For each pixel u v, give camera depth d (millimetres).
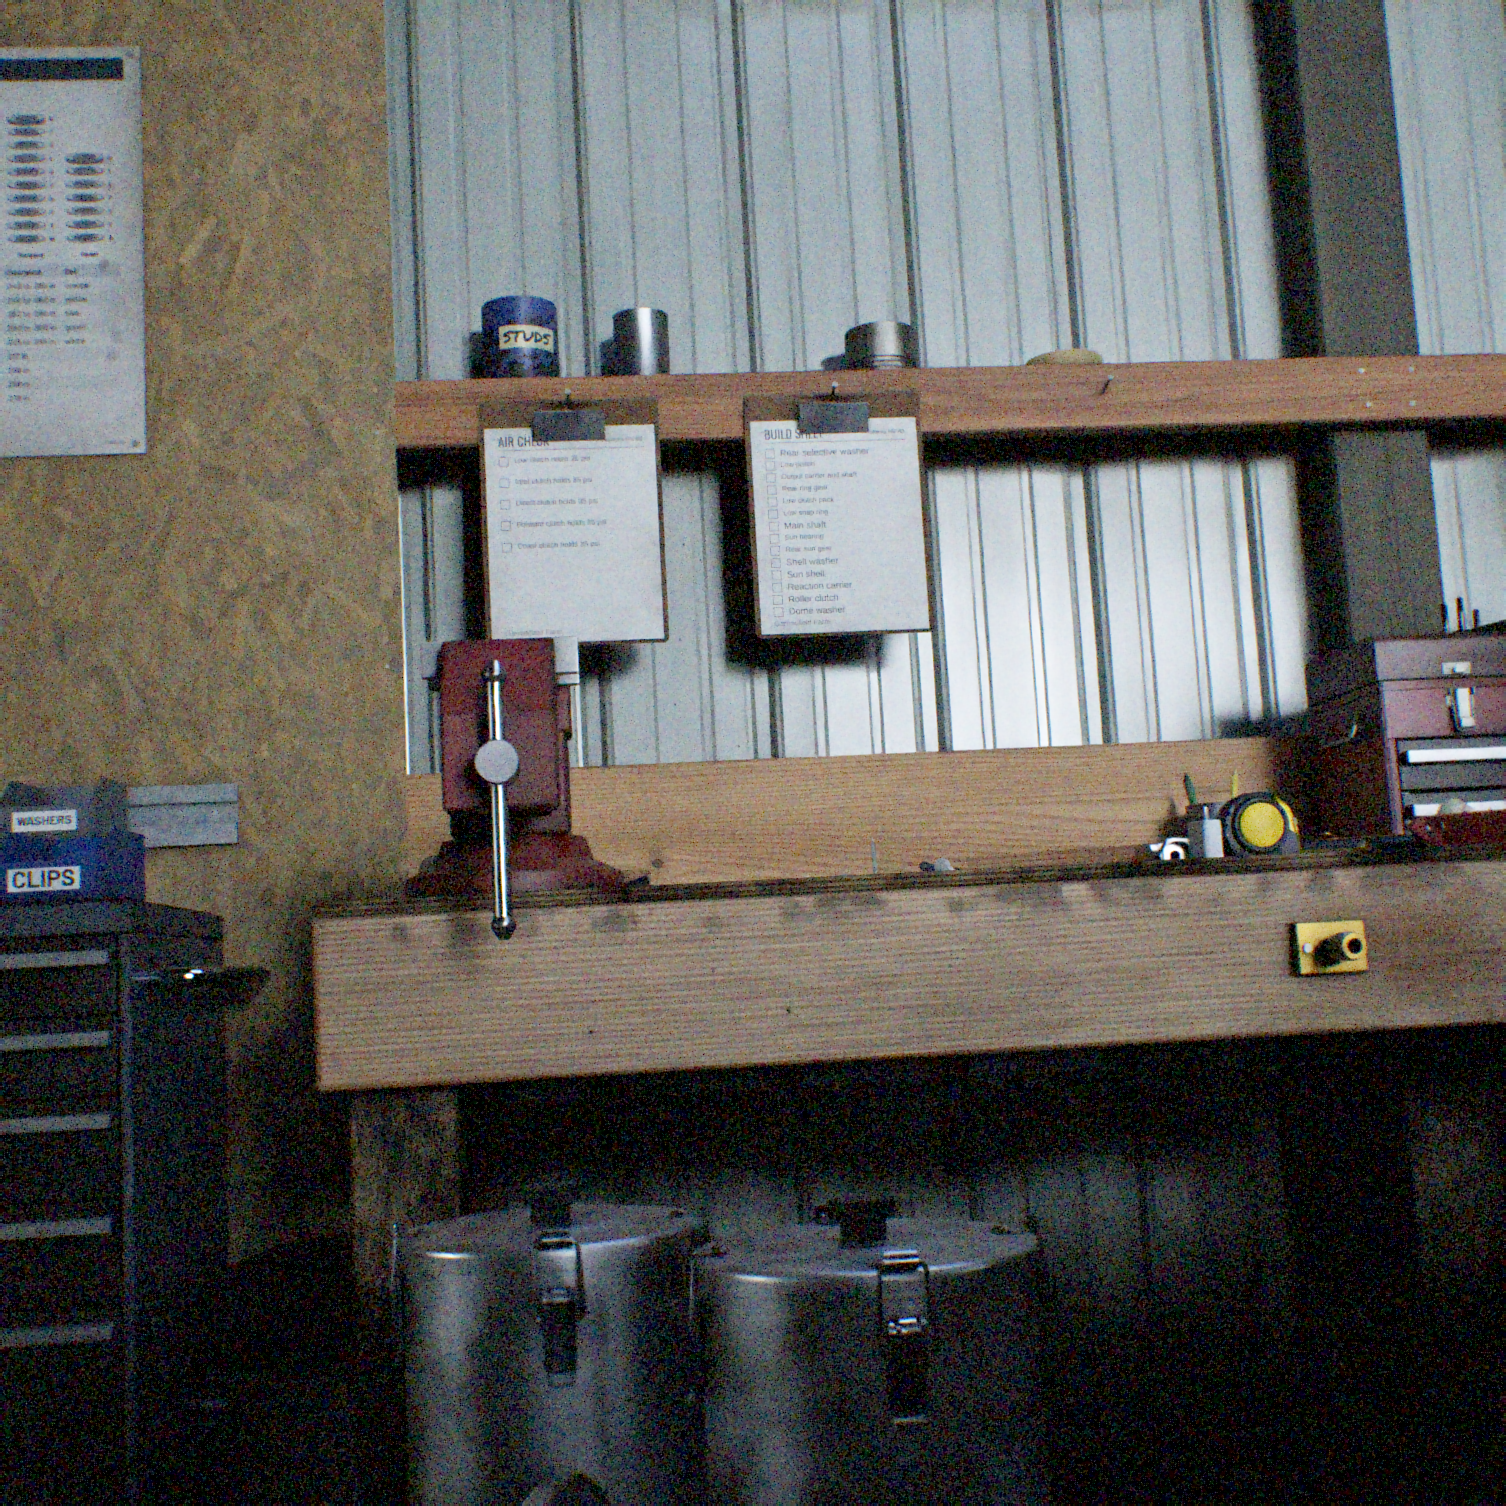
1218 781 2336
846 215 2540
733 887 1494
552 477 2308
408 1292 900
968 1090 2405
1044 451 2517
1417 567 2434
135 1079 1747
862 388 2364
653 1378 875
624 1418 862
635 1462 862
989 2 2598
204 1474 1964
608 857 2262
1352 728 2153
